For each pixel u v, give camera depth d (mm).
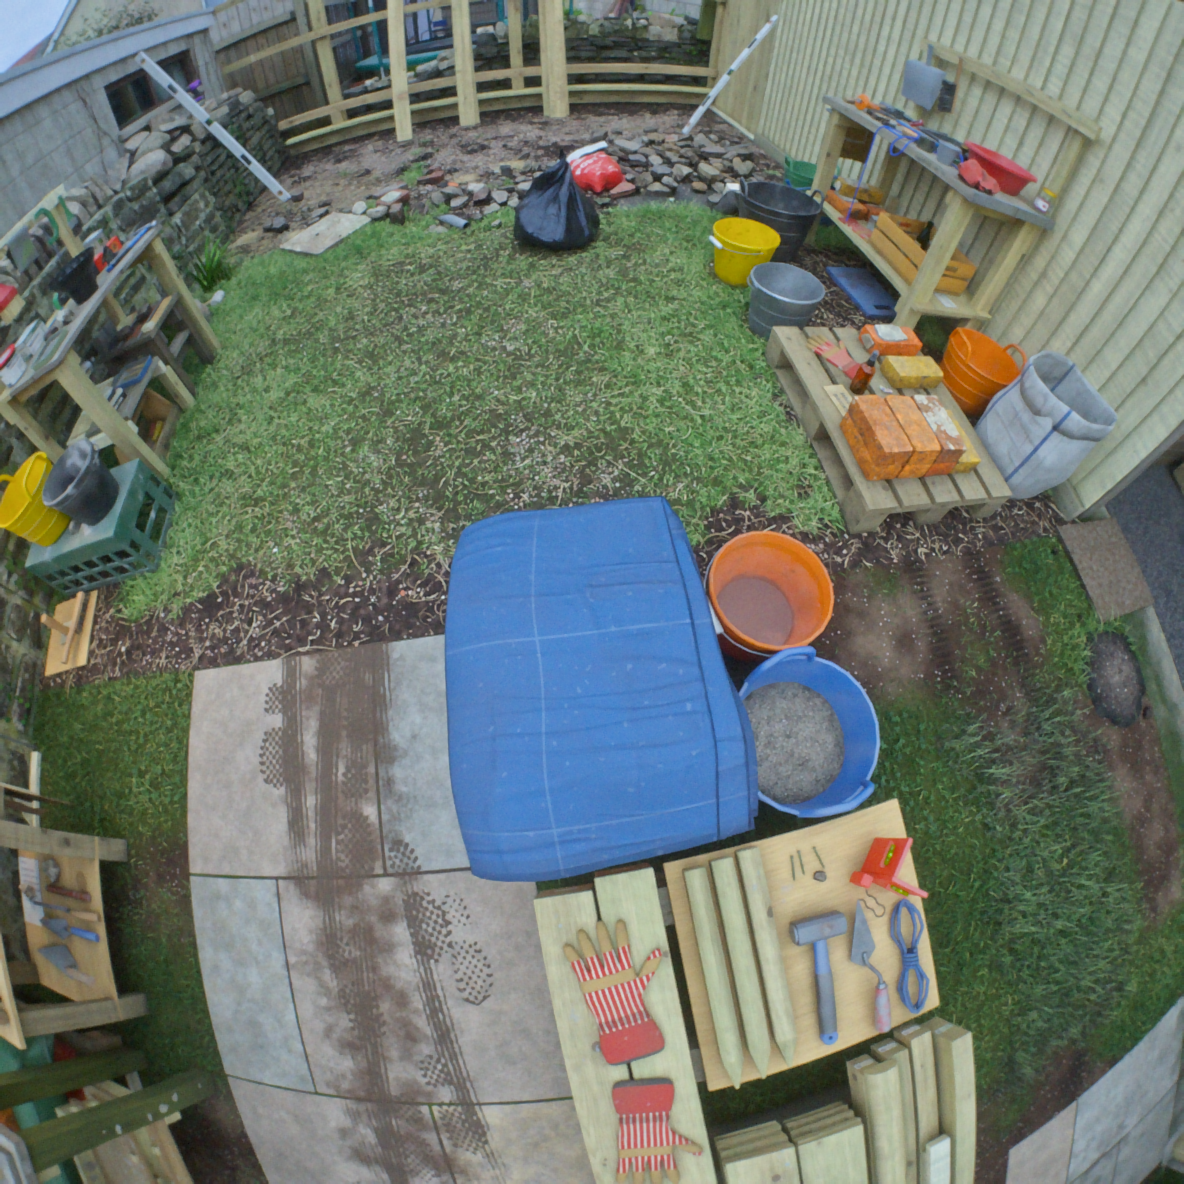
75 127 843
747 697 1066
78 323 866
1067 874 951
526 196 1889
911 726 1162
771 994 716
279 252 2025
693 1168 530
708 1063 687
